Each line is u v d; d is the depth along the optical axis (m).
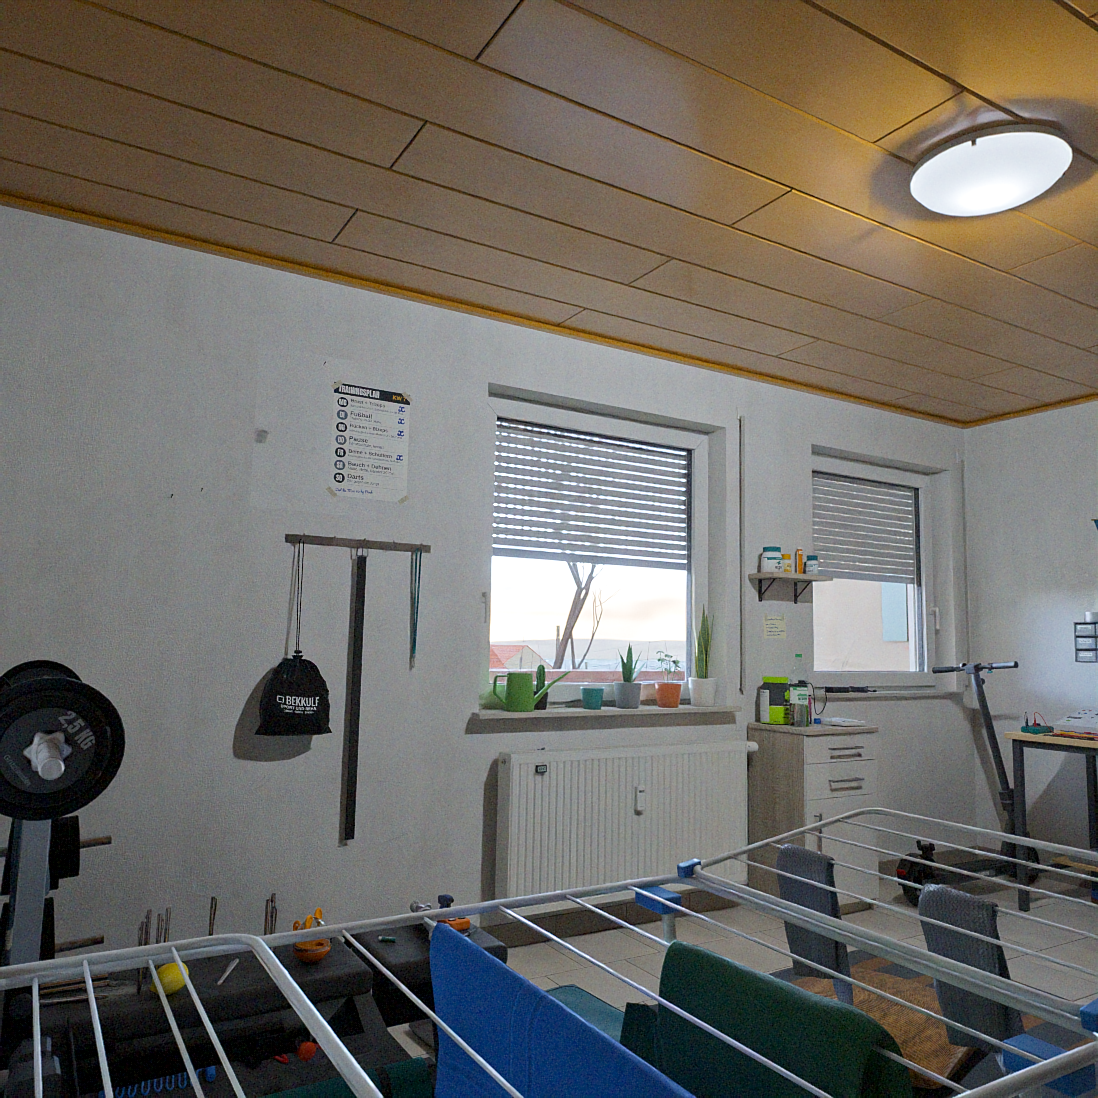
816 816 3.764
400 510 3.299
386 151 2.400
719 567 4.166
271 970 0.767
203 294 2.993
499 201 2.658
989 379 4.299
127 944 2.714
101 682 2.736
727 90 2.107
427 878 3.234
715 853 3.781
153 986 1.759
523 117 2.231
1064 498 4.652
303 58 2.023
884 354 3.965
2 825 2.573
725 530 4.149
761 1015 0.743
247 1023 2.656
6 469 2.652
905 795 4.645
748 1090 0.739
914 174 2.424
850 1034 0.670
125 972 1.893
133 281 2.882
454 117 2.237
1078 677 4.523
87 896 2.669
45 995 1.765
